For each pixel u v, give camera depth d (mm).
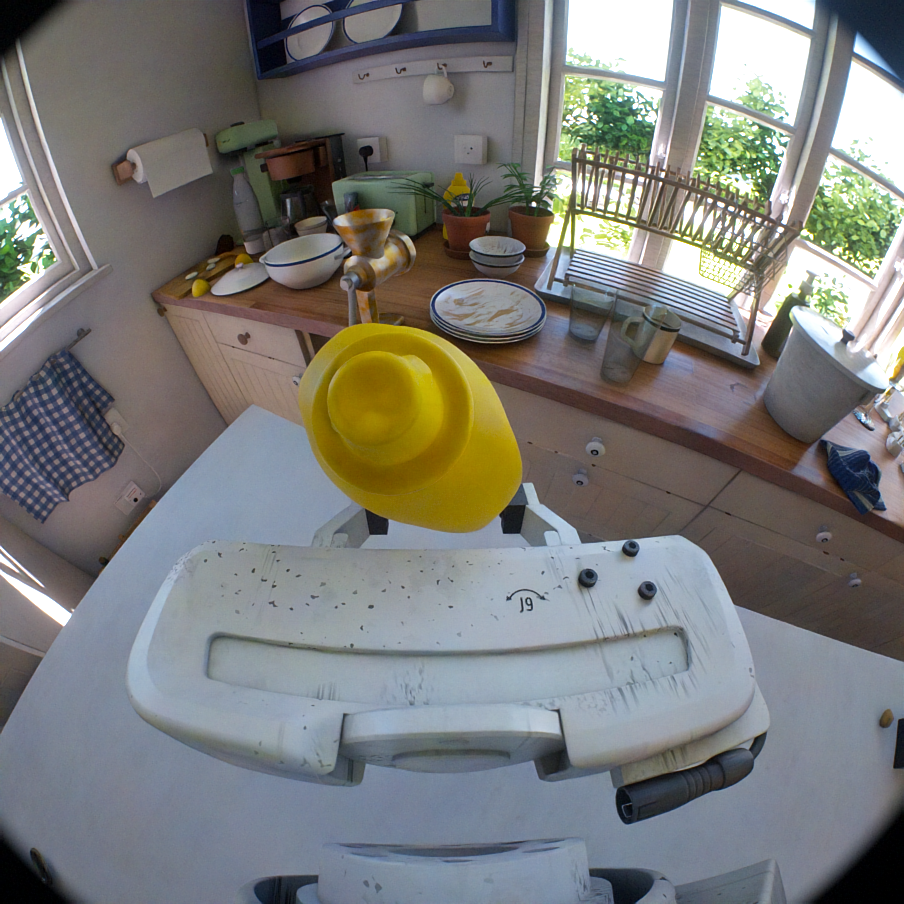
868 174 330
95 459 822
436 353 85
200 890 124
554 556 114
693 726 62
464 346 584
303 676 81
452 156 852
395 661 87
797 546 491
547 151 770
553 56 556
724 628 83
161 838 152
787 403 429
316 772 59
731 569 634
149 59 454
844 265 527
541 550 117
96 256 669
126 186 648
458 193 811
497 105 690
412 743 62
